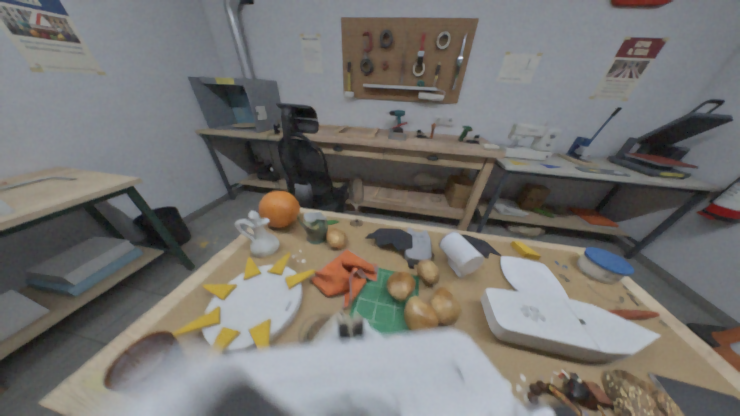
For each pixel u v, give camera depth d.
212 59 1.924
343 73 1.848
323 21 1.674
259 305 0.443
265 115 1.852
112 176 1.045
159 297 1.234
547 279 0.573
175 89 1.654
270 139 1.740
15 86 0.965
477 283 0.559
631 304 0.521
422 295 0.518
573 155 1.706
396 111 1.822
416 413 0.089
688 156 1.513
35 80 1.017
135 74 1.398
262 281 0.498
